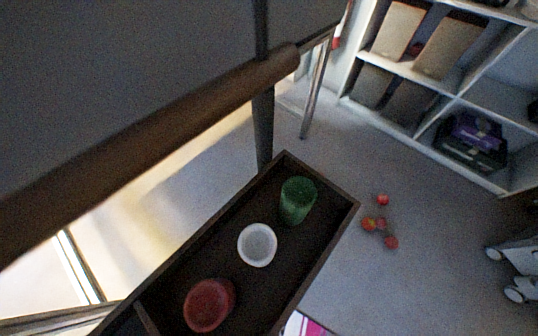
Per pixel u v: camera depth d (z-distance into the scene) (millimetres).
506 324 819
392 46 1137
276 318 260
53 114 244
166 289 298
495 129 1125
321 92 1745
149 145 156
